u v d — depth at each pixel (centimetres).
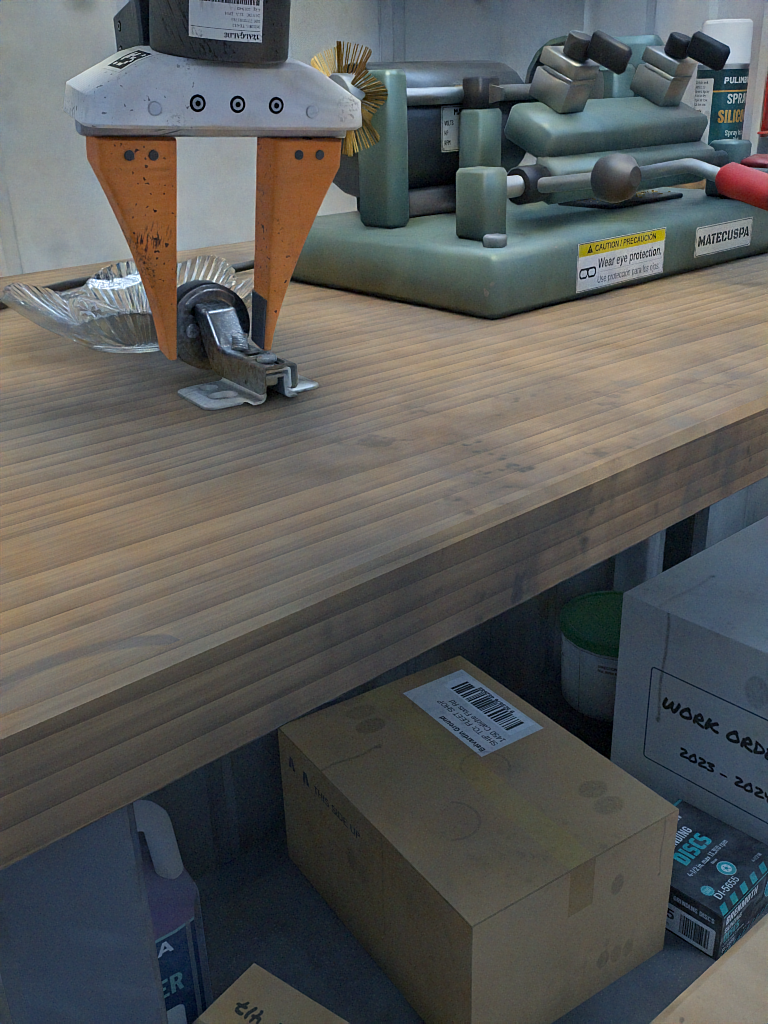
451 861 88.4
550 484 36.8
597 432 42.0
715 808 115.0
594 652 132.5
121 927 32.3
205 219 95.9
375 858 94.2
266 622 28.7
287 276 49.8
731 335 56.7
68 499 36.8
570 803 94.9
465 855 89.0
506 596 36.2
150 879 87.7
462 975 84.9
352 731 106.4
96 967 32.0
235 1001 85.0
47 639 27.5
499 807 94.7
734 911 98.7
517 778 98.5
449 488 36.8
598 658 132.8
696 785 116.2
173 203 45.1
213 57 41.4
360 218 76.7
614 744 124.6
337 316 64.3
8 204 83.3
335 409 46.0
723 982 12.2
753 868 102.8
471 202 63.6
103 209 88.8
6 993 30.4
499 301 61.2
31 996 30.6
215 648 27.7
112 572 31.2
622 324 59.9
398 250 65.9
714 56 72.4
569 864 87.6
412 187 76.6
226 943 103.3
